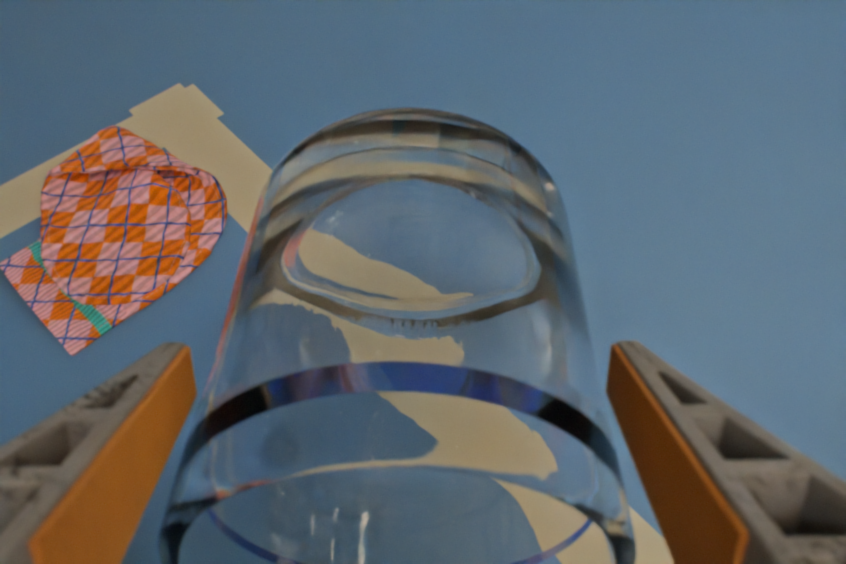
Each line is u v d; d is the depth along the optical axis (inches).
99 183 15.25
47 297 13.87
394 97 17.11
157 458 4.38
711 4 18.99
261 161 15.98
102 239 14.42
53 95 17.25
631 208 15.16
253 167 15.89
